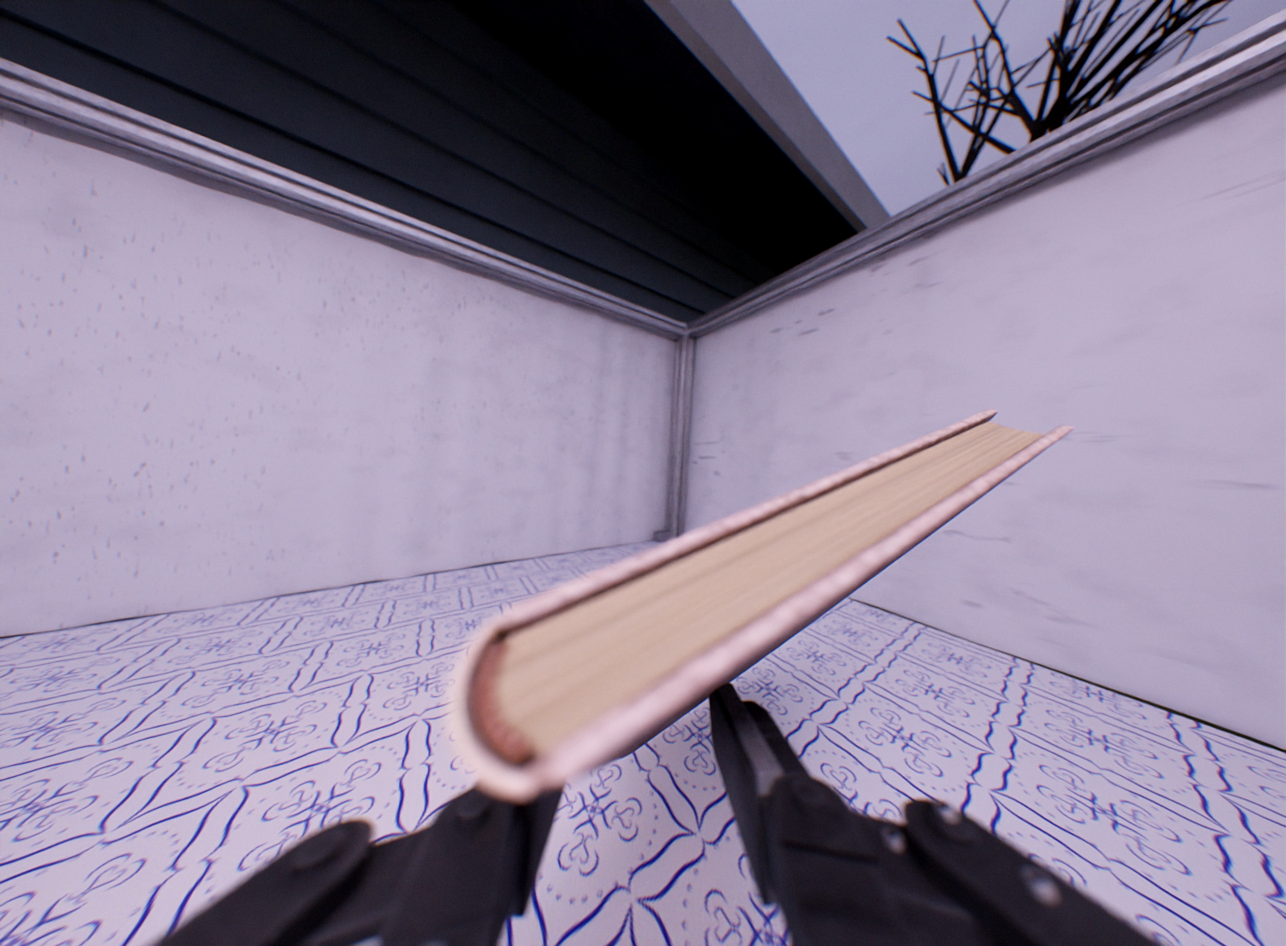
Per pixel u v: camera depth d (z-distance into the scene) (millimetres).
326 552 493
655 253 1049
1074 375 352
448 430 583
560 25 710
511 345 641
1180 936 150
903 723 270
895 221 465
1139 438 318
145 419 393
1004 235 400
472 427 603
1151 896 164
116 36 468
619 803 200
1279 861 181
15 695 267
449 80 707
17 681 283
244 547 441
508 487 650
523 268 612
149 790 198
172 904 149
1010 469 67
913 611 459
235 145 538
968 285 425
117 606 387
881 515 56
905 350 483
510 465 651
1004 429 92
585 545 756
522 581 550
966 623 410
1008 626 382
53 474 358
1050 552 360
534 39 771
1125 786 222
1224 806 211
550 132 844
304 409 472
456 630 389
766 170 984
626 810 196
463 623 406
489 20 758
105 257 372
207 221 415
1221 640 281
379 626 392
